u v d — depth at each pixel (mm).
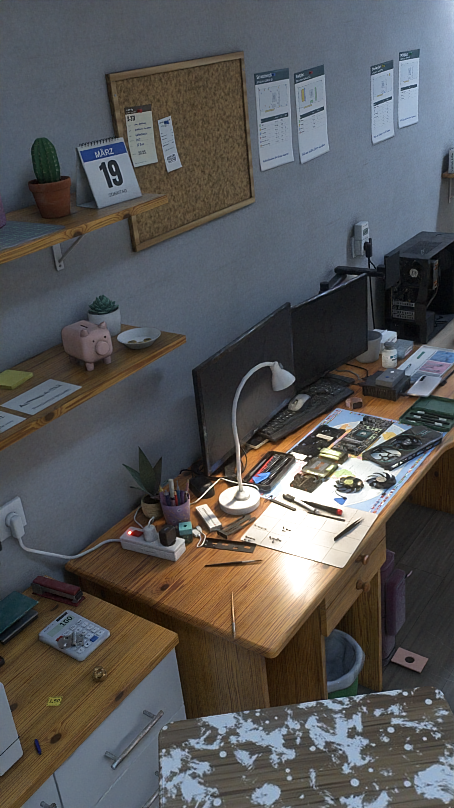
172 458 2476
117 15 1949
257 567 1984
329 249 3071
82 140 1928
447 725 1052
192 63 2186
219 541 2096
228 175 2427
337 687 2217
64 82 1851
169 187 2211
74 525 2160
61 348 1954
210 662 1907
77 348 1789
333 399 2731
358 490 2243
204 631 1867
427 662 2618
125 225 2106
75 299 2006
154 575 1996
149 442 2364
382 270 2954
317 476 2319
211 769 1026
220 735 1072
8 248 1477
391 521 3337
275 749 1044
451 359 2985
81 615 1918
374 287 3479
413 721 1063
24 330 1887
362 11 2934
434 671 2581
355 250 3221
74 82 1876
